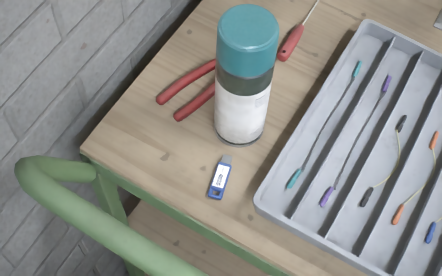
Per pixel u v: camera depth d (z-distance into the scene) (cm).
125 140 75.1
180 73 80.6
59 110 75.1
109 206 88.1
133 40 84.5
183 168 73.4
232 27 59.1
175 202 71.1
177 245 102.6
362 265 64.6
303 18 86.2
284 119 77.4
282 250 68.4
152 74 80.4
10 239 79.2
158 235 103.4
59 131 77.7
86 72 76.7
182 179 72.6
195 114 77.4
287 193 71.5
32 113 69.6
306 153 74.4
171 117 77.0
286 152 71.5
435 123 77.1
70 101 76.6
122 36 80.9
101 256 117.0
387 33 82.2
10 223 77.1
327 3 87.9
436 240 68.8
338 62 78.6
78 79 75.7
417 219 69.8
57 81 71.3
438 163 74.1
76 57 72.6
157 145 74.9
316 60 82.4
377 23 82.3
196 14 86.0
